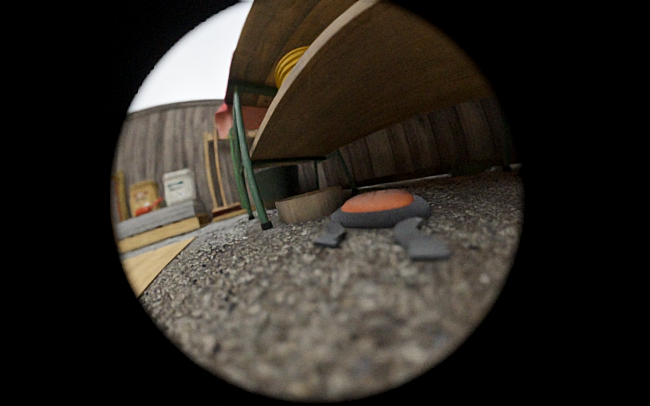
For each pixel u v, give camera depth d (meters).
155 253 0.191
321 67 0.123
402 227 0.133
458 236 0.075
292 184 0.890
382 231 0.156
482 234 0.053
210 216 1.083
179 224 0.542
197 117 0.946
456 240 0.072
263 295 0.085
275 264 0.138
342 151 0.785
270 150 0.419
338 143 0.545
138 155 0.437
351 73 0.140
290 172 0.872
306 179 1.178
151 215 0.390
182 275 0.104
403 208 0.155
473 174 0.237
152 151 0.579
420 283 0.057
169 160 0.755
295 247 0.179
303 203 0.313
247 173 0.335
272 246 0.201
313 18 0.168
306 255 0.149
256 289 0.094
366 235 0.161
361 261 0.109
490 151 0.178
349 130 0.407
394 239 0.127
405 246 0.102
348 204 0.228
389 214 0.160
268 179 0.801
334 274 0.100
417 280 0.061
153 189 0.506
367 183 0.836
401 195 0.174
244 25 0.130
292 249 0.174
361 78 0.153
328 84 0.164
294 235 0.233
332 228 0.204
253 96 0.544
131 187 0.303
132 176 0.396
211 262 0.156
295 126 0.298
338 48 0.090
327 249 0.151
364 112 0.285
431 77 0.118
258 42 0.227
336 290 0.081
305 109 0.231
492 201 0.077
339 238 0.160
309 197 0.312
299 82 0.147
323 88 0.173
